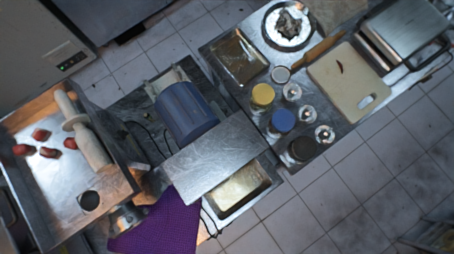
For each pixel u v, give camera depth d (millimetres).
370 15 955
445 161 1729
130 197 564
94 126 627
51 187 596
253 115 972
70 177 600
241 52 1031
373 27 909
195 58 1975
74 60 1846
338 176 1734
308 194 1713
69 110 585
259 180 912
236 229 1678
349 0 1029
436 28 900
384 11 922
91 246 881
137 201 912
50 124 632
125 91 1932
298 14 1064
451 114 1805
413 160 1739
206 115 710
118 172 599
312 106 972
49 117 637
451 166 1720
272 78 996
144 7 1826
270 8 1057
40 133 608
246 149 630
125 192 587
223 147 633
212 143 637
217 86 1383
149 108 992
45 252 519
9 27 1375
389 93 955
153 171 935
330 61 993
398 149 1761
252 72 1009
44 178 601
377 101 949
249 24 1063
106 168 588
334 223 1664
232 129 643
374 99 970
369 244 1626
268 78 1004
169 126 731
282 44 1034
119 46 1981
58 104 589
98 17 1661
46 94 611
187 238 875
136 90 1012
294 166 922
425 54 1006
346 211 1679
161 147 955
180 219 890
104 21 1717
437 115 1807
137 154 840
